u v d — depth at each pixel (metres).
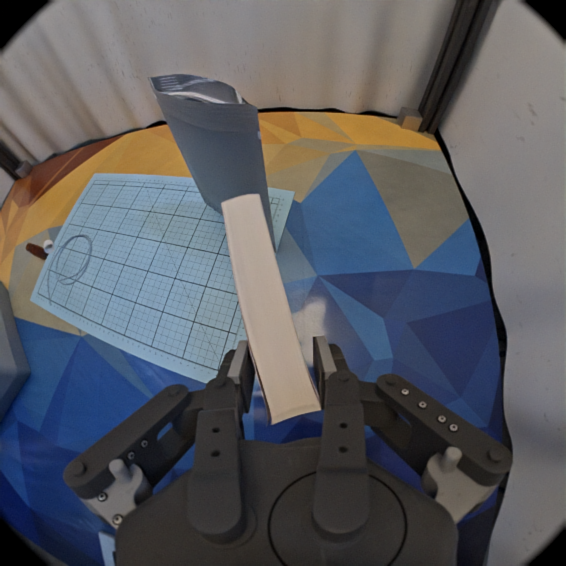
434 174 0.397
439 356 0.294
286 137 0.430
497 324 0.959
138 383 0.292
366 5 0.239
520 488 0.190
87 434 0.263
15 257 0.373
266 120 0.452
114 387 0.289
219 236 0.357
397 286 0.328
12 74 0.225
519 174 0.248
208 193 0.296
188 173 0.408
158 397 0.086
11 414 0.261
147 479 0.065
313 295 0.327
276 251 0.346
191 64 0.352
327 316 0.317
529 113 0.193
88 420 0.271
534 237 0.238
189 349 0.304
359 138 0.428
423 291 0.324
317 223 0.363
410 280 0.330
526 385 0.227
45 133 0.409
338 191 0.383
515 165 0.250
